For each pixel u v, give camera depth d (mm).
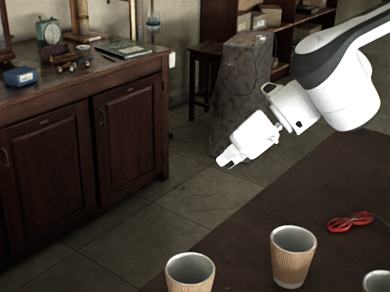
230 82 3315
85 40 2982
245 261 1190
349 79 778
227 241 1259
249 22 4549
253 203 1419
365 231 1309
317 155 1697
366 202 1436
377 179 1557
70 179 2559
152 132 3006
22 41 2992
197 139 3848
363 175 1578
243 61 3221
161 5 3939
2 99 2133
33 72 2322
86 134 2562
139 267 2499
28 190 2357
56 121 2380
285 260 1065
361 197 1460
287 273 1084
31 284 2374
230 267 1170
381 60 5892
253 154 964
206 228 2807
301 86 824
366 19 767
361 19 773
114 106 2671
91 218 2872
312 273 1156
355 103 796
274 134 857
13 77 2252
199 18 4388
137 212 2936
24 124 2235
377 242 1267
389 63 5787
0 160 2185
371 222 1346
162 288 1102
